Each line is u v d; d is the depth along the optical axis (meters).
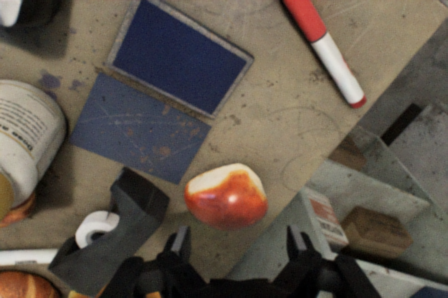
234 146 0.339
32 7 0.199
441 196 0.990
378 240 0.849
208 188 0.326
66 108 0.292
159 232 0.407
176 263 0.176
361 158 1.008
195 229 0.411
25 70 0.268
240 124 0.323
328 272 0.176
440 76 1.179
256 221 0.337
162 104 0.285
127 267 0.172
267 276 0.555
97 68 0.274
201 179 0.342
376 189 0.860
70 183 0.344
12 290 0.397
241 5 0.256
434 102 1.134
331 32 0.278
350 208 0.895
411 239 0.874
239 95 0.304
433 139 1.084
